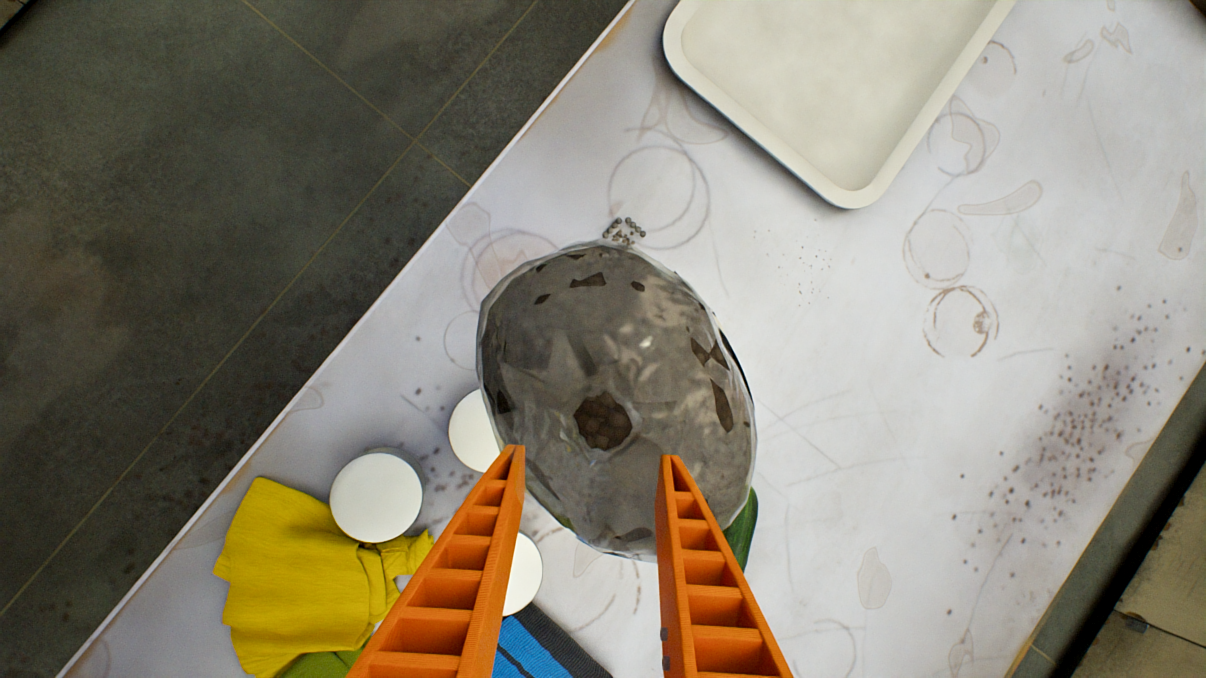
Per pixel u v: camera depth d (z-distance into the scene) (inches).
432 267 23.90
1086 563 69.00
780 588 25.87
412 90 58.52
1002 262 27.89
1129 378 28.81
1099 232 28.73
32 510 52.74
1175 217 29.41
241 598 21.95
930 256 27.33
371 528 21.52
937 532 27.07
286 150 56.61
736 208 25.94
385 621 4.47
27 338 52.97
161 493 54.33
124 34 54.70
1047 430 28.06
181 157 55.20
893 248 27.05
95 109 54.19
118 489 53.80
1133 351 28.88
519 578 22.29
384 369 23.53
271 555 21.64
